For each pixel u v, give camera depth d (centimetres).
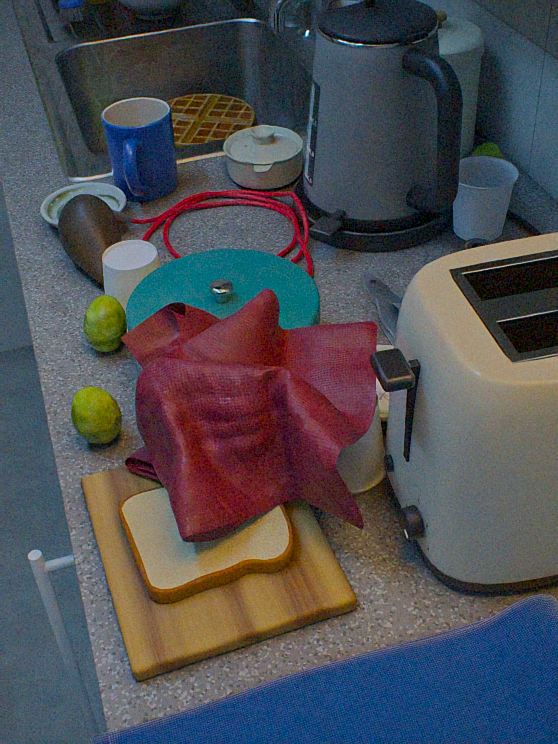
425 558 67.7
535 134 107.7
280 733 58.7
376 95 91.7
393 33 89.1
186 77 156.9
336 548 70.5
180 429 66.6
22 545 189.9
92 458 78.9
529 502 60.3
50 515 195.7
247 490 69.4
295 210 104.9
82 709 98.9
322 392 72.9
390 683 60.9
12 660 169.7
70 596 179.8
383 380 60.1
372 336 75.1
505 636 62.6
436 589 67.3
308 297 82.5
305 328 77.5
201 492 65.7
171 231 105.6
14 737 158.3
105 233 96.3
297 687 61.0
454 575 65.7
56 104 132.1
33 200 112.3
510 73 109.9
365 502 73.8
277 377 67.4
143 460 74.5
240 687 62.1
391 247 100.0
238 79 159.7
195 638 63.4
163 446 69.7
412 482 67.0
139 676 62.1
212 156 118.6
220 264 86.9
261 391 67.0
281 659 63.5
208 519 65.3
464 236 101.3
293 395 65.7
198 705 60.4
